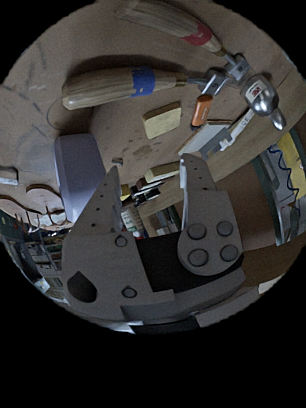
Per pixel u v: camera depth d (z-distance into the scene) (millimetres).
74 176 115
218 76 135
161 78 109
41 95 82
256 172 399
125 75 92
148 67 102
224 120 292
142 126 200
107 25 57
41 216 343
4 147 88
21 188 175
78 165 122
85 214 65
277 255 214
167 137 264
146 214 999
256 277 198
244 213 483
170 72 116
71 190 110
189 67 128
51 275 2042
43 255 2293
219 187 577
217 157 462
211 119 267
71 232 54
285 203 1803
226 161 435
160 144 279
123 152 245
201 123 236
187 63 122
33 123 100
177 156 392
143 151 273
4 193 145
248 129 348
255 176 430
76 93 79
